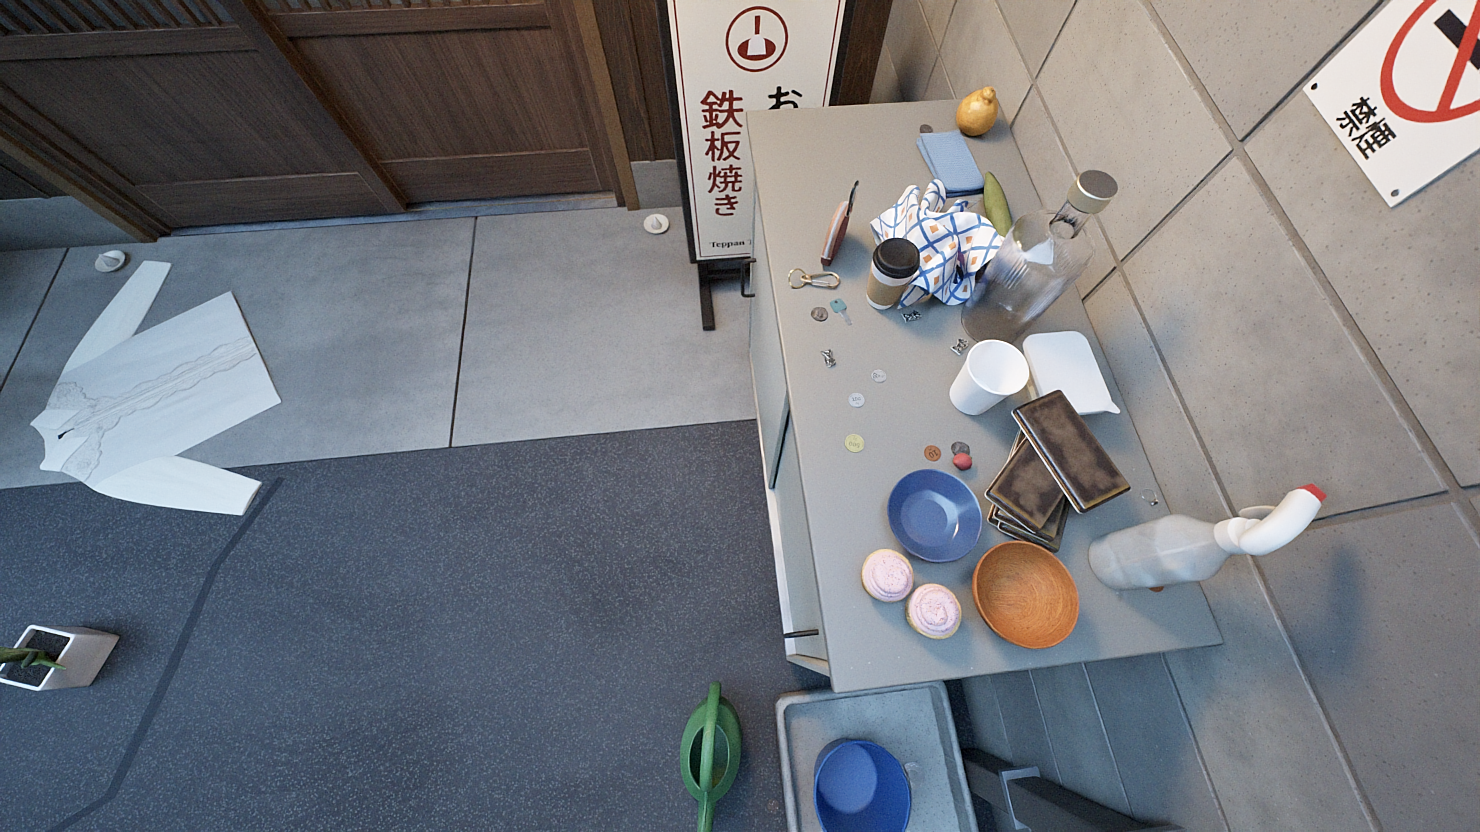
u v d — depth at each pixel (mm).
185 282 1899
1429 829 473
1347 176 488
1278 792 607
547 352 1825
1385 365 473
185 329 1808
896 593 614
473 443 1692
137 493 1595
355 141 1771
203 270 1921
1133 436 753
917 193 855
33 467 1628
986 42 1050
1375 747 508
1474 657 434
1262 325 577
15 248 1923
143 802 1312
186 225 1979
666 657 1466
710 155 1357
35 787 1319
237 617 1479
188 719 1382
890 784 1255
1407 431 464
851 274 850
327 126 1691
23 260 1919
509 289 1921
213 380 1738
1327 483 529
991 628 604
